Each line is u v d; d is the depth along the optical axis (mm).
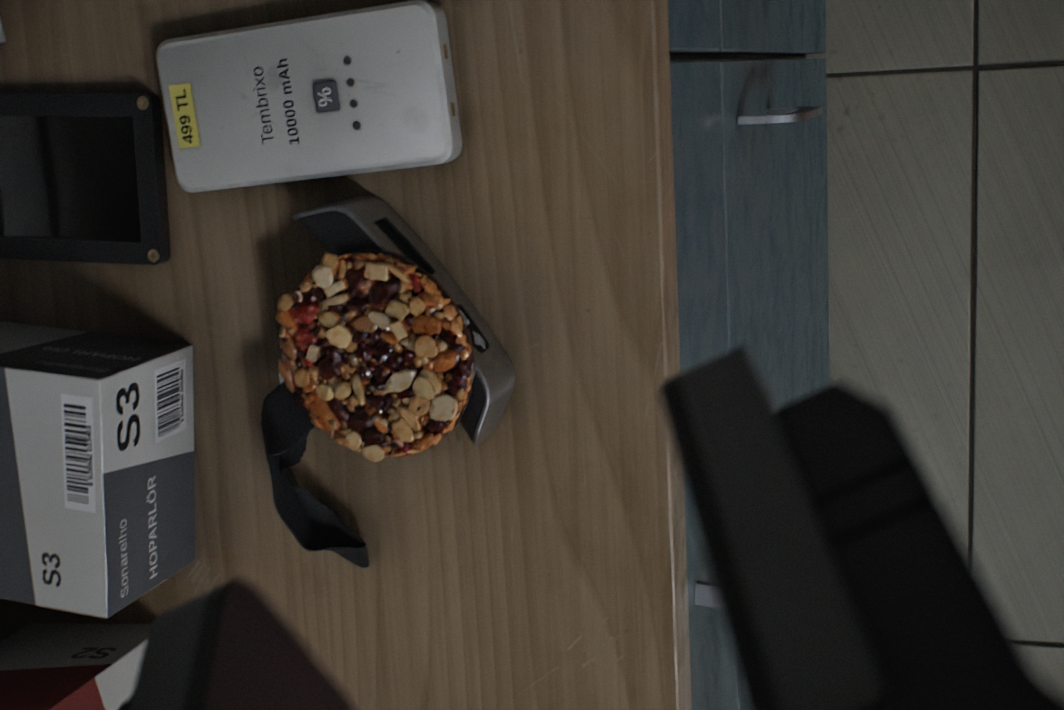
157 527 632
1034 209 1344
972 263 1374
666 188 571
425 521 627
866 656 68
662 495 589
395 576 638
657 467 587
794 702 68
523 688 630
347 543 633
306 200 611
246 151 597
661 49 559
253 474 650
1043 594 1420
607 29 554
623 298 576
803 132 1113
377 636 648
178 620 101
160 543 636
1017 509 1409
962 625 72
